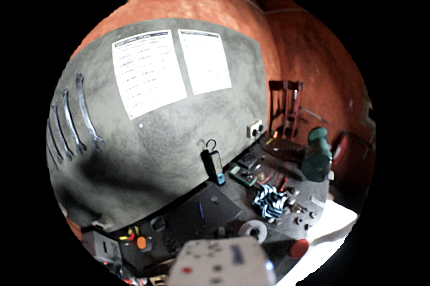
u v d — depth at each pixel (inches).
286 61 27.13
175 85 10.80
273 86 31.16
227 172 22.76
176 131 13.27
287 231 7.92
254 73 19.13
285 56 25.65
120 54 4.57
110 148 7.95
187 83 11.64
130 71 6.61
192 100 13.07
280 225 9.41
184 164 15.99
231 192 17.95
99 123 6.21
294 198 11.64
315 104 26.77
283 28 13.91
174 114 12.25
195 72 11.58
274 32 19.31
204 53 10.90
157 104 10.38
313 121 31.34
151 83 8.89
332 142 23.97
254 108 23.42
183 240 9.52
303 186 13.22
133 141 9.87
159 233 11.53
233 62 14.53
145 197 12.89
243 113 21.14
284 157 21.65
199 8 5.82
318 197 9.40
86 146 5.29
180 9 4.70
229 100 17.28
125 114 8.27
